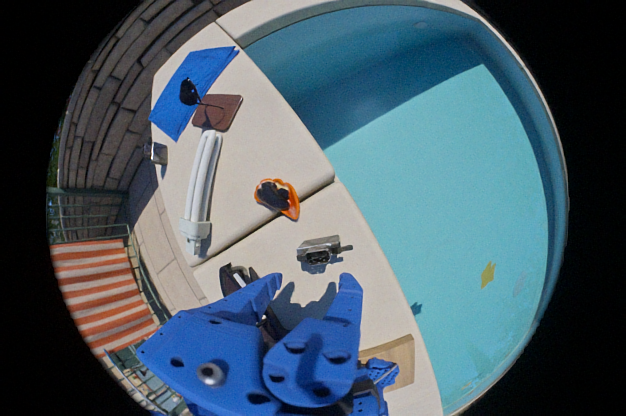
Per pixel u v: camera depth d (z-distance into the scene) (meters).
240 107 0.193
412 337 0.144
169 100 0.221
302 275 0.179
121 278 0.617
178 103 0.213
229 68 0.199
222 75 0.201
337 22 0.248
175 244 0.848
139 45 0.210
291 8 0.184
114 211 0.989
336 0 0.171
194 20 0.337
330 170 0.175
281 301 0.183
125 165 0.802
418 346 0.150
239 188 0.191
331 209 0.174
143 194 0.932
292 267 0.181
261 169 0.186
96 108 0.238
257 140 0.187
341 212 0.172
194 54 0.211
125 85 0.342
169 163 0.216
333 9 0.201
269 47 0.270
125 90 0.369
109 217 0.967
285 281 0.182
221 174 0.196
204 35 0.224
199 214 0.178
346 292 0.076
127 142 0.675
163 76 0.244
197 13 0.286
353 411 0.059
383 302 0.163
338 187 0.174
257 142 0.187
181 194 0.209
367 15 0.229
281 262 0.183
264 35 0.231
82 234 0.572
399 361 0.139
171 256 0.859
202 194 0.179
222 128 0.191
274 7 0.191
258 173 0.187
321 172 0.175
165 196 0.217
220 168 0.196
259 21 0.195
